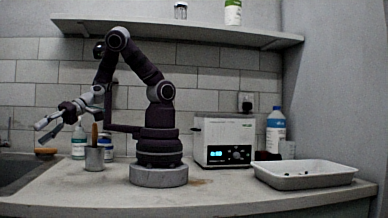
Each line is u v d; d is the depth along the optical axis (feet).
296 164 2.880
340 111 2.920
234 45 4.068
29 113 3.355
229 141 3.091
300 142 3.704
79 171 2.652
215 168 3.138
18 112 3.316
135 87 3.703
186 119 3.872
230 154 3.090
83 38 3.528
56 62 3.443
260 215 2.045
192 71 3.891
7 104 3.274
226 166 3.087
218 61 3.981
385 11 2.223
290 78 4.011
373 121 2.419
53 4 3.436
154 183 2.233
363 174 2.506
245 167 3.192
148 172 2.238
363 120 2.558
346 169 2.479
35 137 3.376
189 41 3.905
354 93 2.699
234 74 4.040
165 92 2.401
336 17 2.953
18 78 3.312
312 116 3.453
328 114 3.132
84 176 2.470
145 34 3.630
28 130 3.355
